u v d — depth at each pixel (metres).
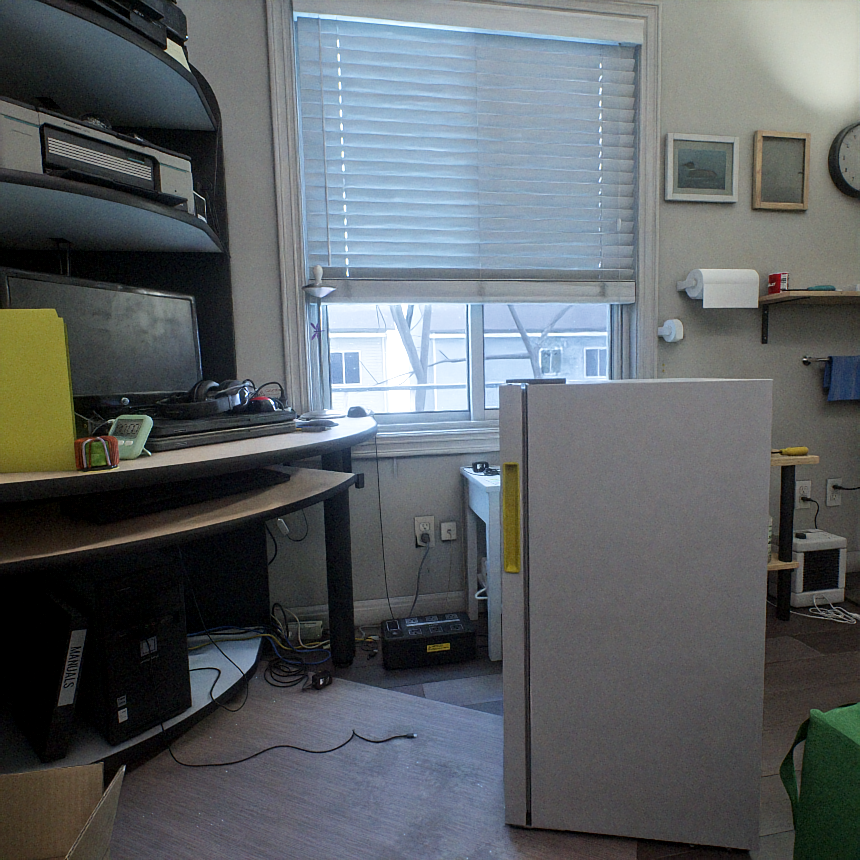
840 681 1.489
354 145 1.786
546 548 0.964
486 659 1.652
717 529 0.915
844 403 2.203
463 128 1.832
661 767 0.968
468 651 1.640
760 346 2.109
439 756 1.234
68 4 1.079
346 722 1.364
